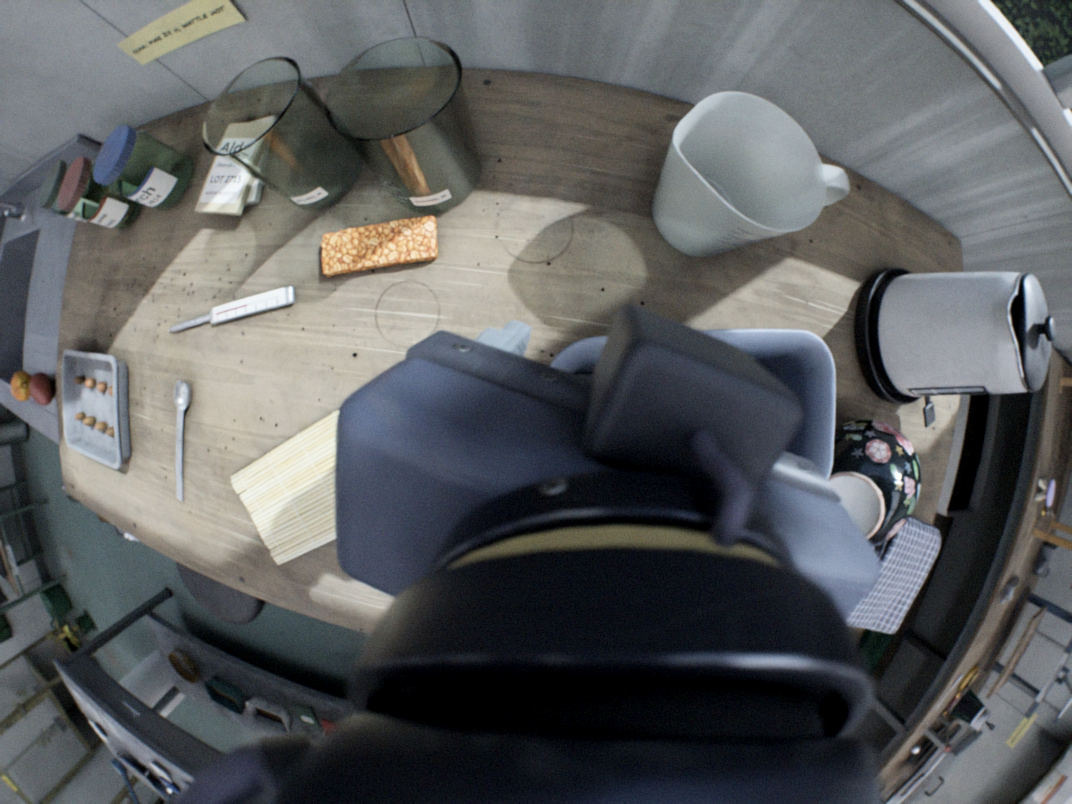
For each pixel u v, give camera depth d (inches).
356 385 14.21
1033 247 10.57
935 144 9.49
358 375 14.18
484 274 14.13
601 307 14.41
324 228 13.66
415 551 2.47
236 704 41.87
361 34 10.68
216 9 6.42
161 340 13.50
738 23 8.50
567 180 13.98
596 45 11.50
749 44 9.37
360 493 2.34
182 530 14.24
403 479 2.23
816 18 6.81
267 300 13.38
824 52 8.19
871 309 14.35
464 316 14.21
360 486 2.32
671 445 2.25
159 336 13.48
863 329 14.29
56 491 46.23
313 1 8.08
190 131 12.60
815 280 14.72
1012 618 21.90
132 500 13.94
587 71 13.30
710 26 9.09
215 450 14.07
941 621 40.96
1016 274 6.93
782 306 14.73
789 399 2.09
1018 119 4.64
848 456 11.41
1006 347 7.28
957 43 4.15
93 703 15.78
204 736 53.20
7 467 37.16
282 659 51.66
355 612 14.91
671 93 13.76
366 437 2.17
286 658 51.66
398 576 2.62
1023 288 6.49
